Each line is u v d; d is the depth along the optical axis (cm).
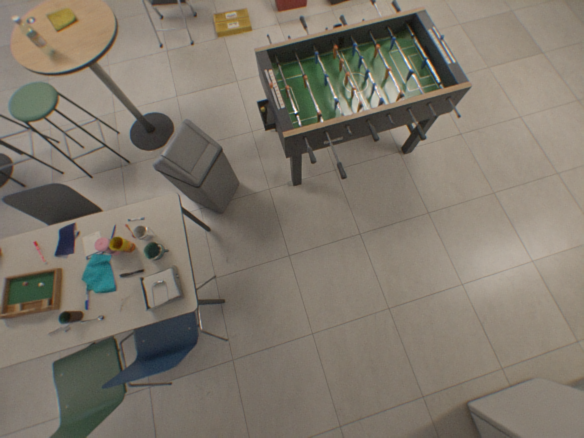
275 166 255.8
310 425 194.9
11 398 203.1
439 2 313.9
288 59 198.8
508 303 216.8
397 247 231.5
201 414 198.0
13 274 156.2
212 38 303.6
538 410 162.3
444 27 302.7
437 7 311.7
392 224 237.5
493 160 253.9
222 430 194.9
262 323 215.5
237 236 236.6
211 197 207.1
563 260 226.0
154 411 199.1
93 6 174.7
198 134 177.2
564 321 212.3
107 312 149.2
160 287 148.9
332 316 216.2
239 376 204.9
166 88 284.5
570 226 234.3
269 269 227.8
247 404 199.4
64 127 272.4
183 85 285.2
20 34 168.7
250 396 200.9
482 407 182.5
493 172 250.3
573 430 139.2
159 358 157.3
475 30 300.7
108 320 148.0
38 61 162.1
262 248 233.2
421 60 199.0
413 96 189.9
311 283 223.9
